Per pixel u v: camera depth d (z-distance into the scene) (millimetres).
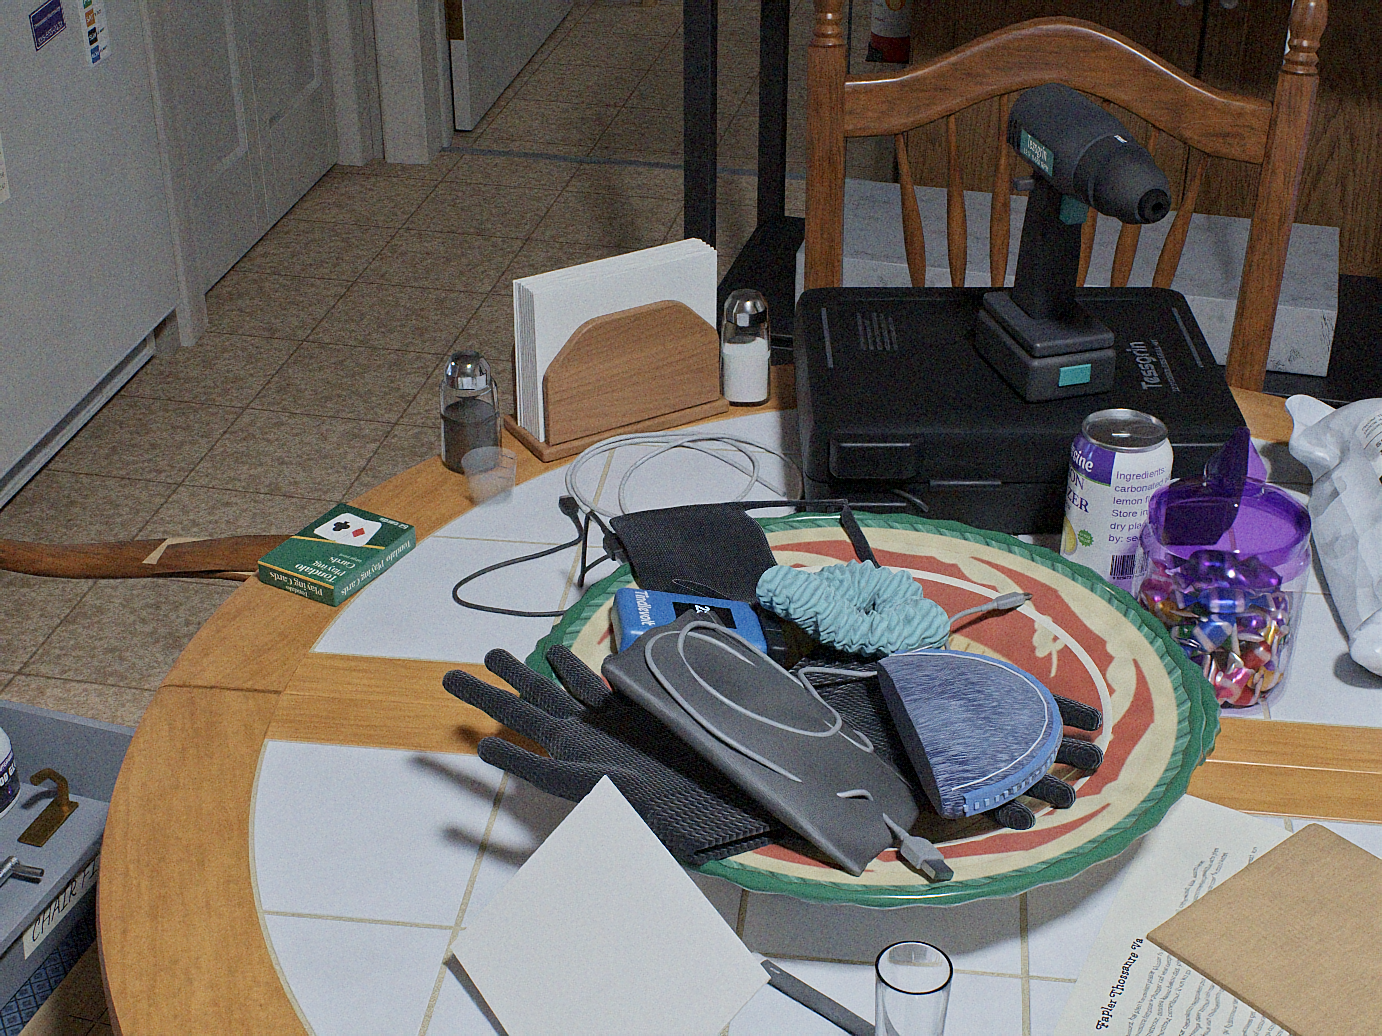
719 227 3901
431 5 4098
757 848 1069
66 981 1433
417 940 1105
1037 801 1133
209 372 3377
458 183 4093
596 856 1050
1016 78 1871
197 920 1119
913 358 1516
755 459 1549
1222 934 1102
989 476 1434
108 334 3091
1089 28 1846
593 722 1128
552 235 3868
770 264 3210
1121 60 1848
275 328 3521
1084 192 1339
